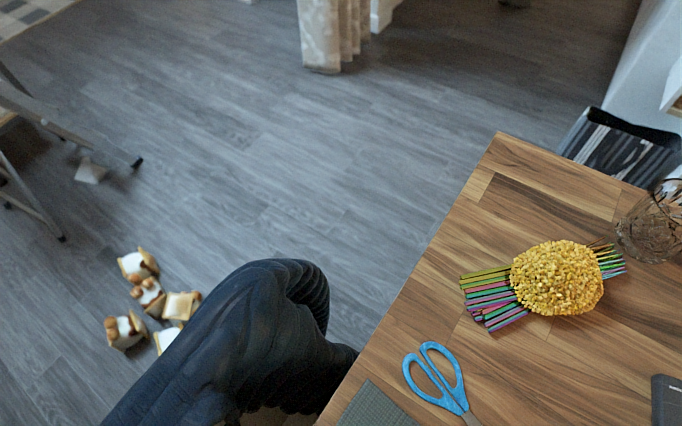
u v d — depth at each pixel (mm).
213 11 2473
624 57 1577
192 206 1544
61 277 1396
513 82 1850
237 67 2076
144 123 1867
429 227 1411
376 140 1681
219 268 1374
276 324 439
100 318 1292
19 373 1198
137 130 1841
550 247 449
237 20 2377
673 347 421
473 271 495
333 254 1375
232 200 1547
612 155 1369
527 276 452
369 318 1233
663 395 379
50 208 1596
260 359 430
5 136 1904
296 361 474
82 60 2262
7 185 1697
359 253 1370
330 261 1360
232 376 422
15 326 1294
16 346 1252
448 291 482
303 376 506
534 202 549
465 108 1763
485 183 575
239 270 487
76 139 1510
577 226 521
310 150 1674
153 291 1235
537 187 564
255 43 2203
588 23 2115
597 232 514
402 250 1365
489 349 438
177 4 2578
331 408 415
